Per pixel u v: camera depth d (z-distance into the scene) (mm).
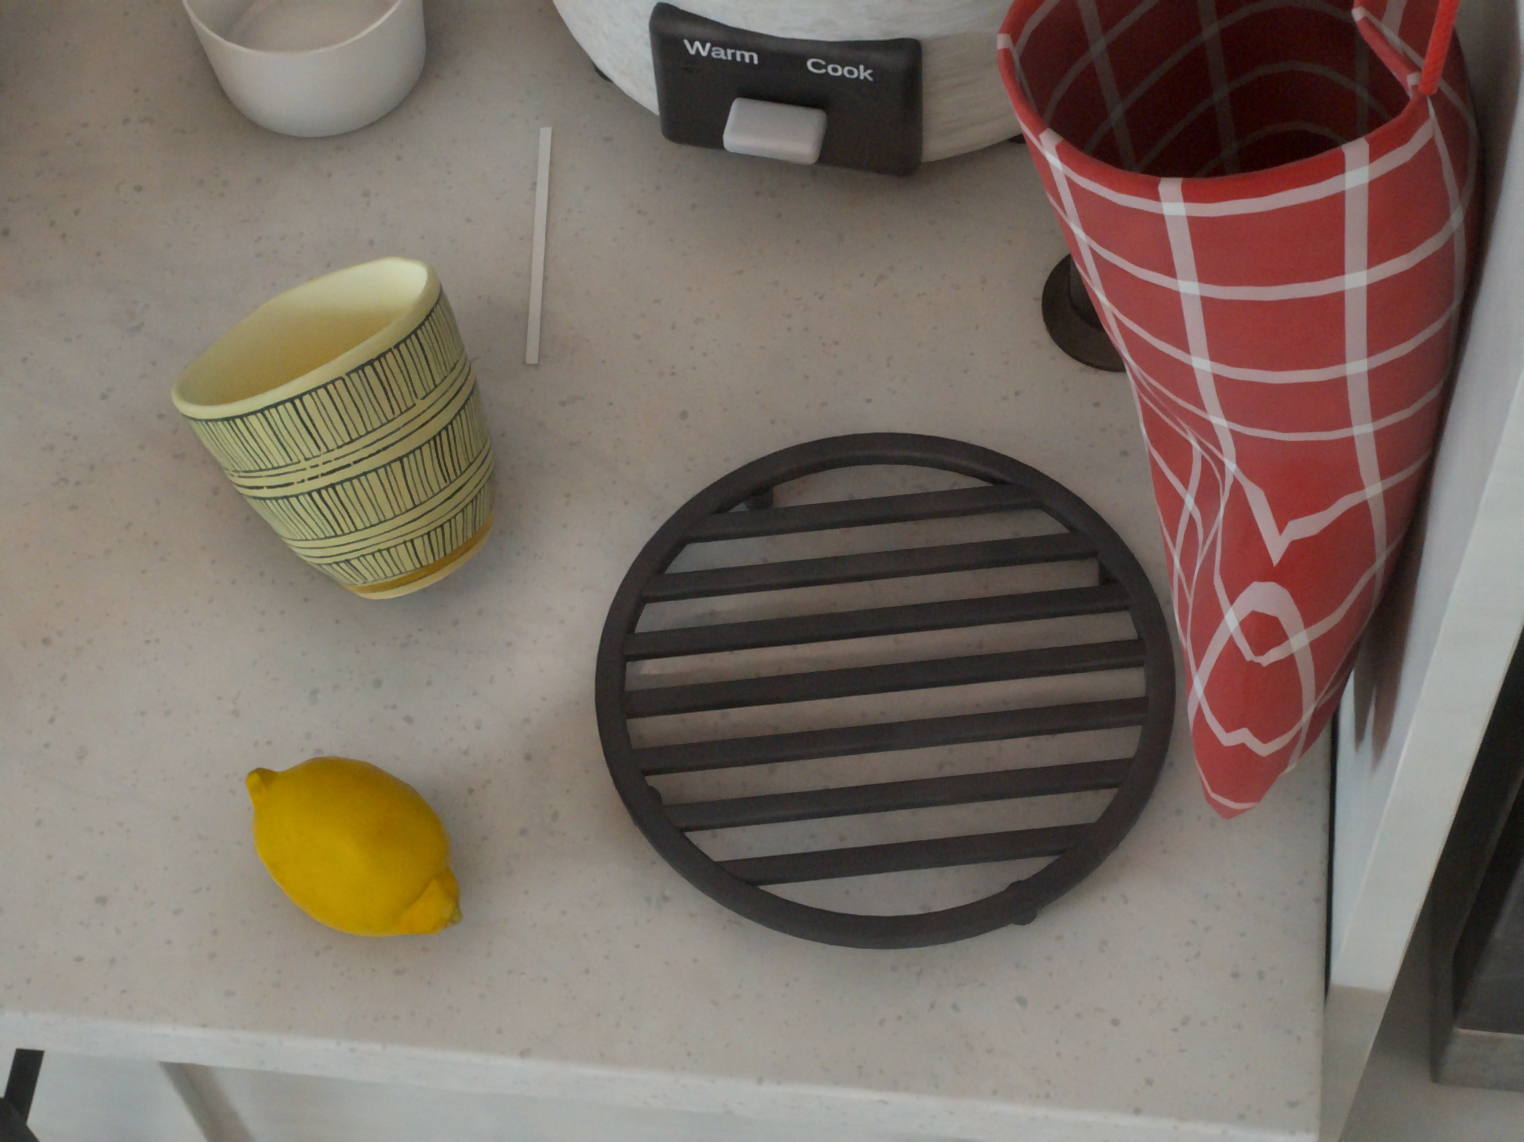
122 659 994
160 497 1024
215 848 960
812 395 1032
